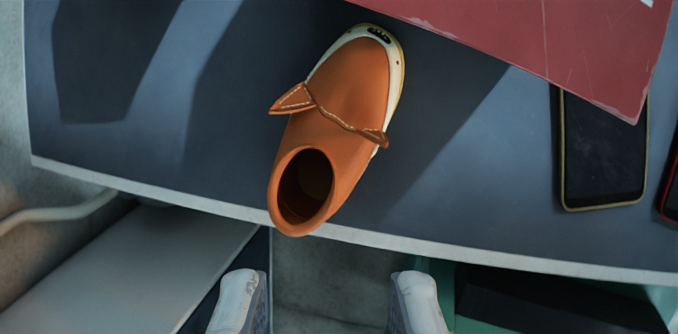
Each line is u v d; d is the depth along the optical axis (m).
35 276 0.577
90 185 0.715
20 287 0.541
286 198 0.304
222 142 0.341
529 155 0.289
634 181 0.264
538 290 0.597
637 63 0.093
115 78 0.351
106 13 0.336
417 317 0.107
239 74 0.323
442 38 0.283
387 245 0.332
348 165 0.265
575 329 0.563
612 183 0.269
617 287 0.630
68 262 0.639
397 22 0.287
